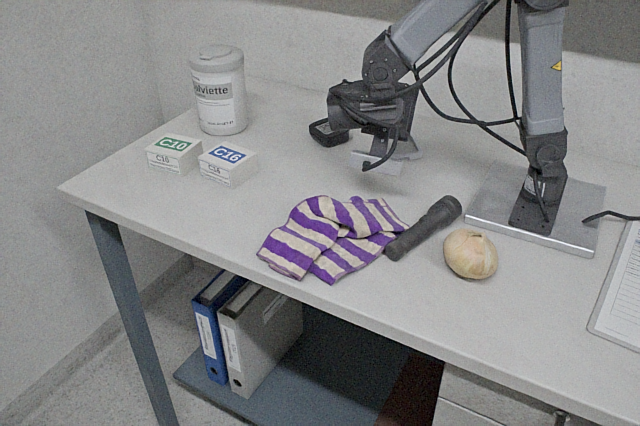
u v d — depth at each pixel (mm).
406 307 763
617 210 947
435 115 1241
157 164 1053
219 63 1076
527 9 726
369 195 989
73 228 1545
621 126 1045
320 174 1048
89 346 1735
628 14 938
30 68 1286
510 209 922
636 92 999
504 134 1179
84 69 1421
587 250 835
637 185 1011
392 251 827
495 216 907
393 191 999
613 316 739
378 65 789
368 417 1397
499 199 947
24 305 1470
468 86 1163
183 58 1551
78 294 1634
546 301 769
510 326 732
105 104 1517
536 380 661
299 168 1066
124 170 1066
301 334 1626
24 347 1510
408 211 948
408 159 1086
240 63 1109
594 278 807
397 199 978
